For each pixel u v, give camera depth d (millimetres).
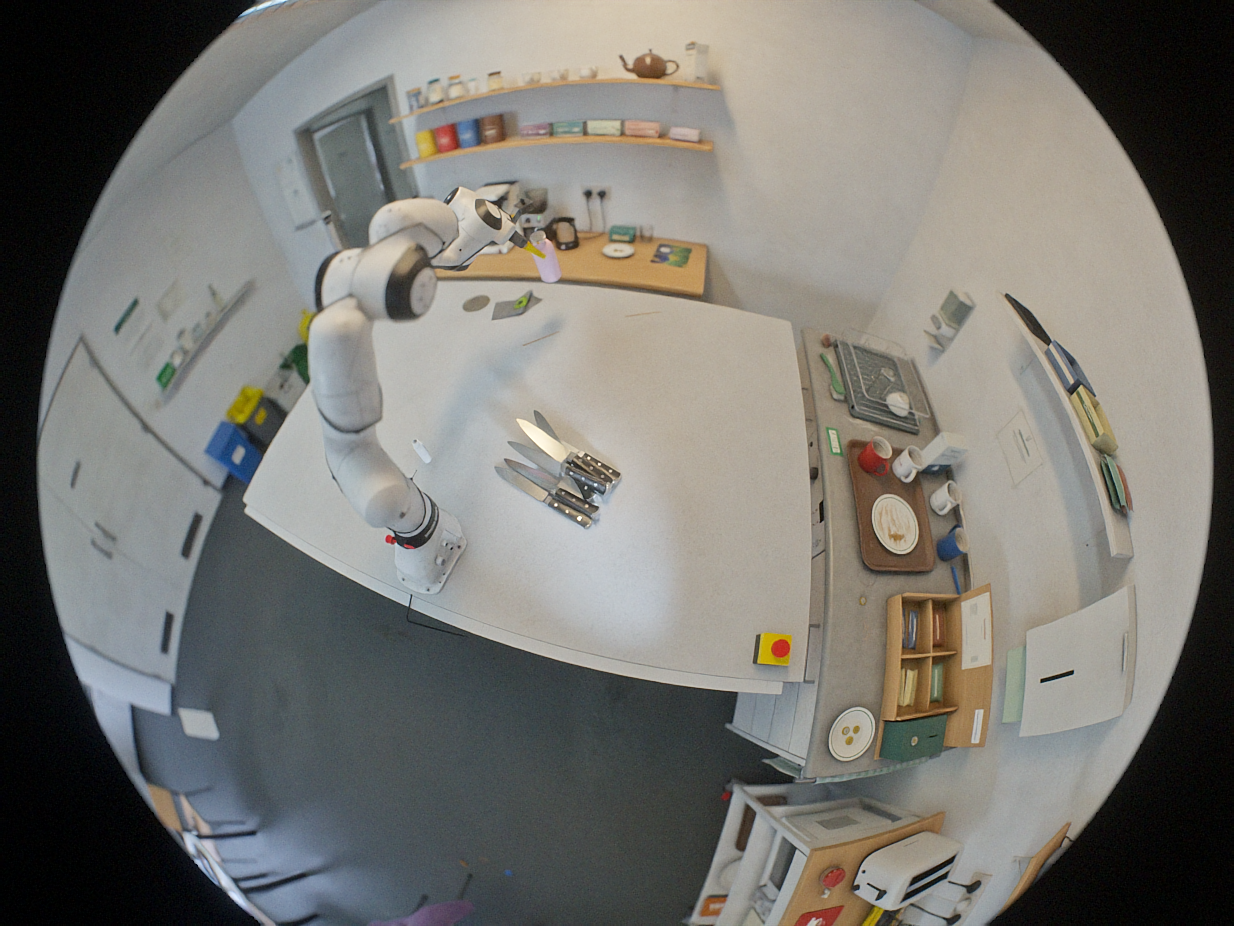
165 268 698
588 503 869
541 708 1343
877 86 653
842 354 1285
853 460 1020
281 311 2092
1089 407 294
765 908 455
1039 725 240
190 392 1306
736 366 1155
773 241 1521
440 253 536
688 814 1072
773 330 1270
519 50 826
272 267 1809
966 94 406
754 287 1783
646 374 1123
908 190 1015
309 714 1132
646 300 1337
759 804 832
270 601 1431
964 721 483
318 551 789
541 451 971
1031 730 256
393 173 2730
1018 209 472
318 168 1295
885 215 1179
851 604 794
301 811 741
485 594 769
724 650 713
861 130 877
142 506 857
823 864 391
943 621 721
